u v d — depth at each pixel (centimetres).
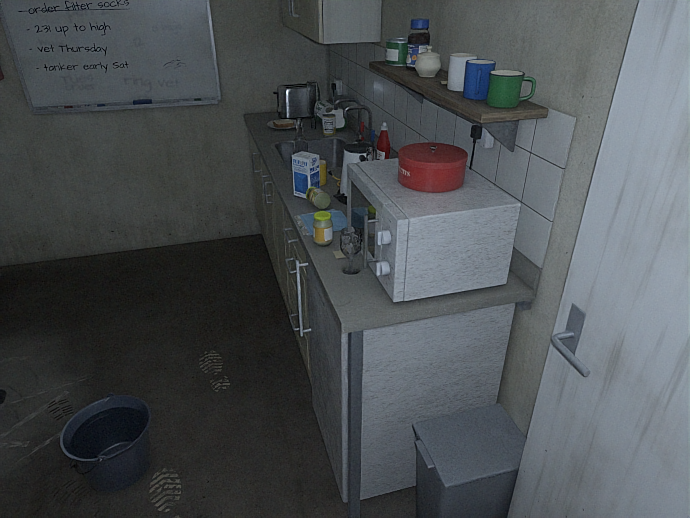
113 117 315.6
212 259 347.7
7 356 261.4
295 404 230.9
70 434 191.7
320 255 167.4
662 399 93.4
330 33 234.6
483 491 148.7
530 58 138.3
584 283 108.7
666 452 94.4
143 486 195.1
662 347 91.7
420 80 167.7
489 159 163.3
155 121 323.3
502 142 147.5
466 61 140.2
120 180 334.8
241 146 345.8
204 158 342.9
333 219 190.6
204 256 351.4
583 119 122.5
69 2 281.2
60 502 189.7
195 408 229.3
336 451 181.1
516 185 151.1
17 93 296.0
